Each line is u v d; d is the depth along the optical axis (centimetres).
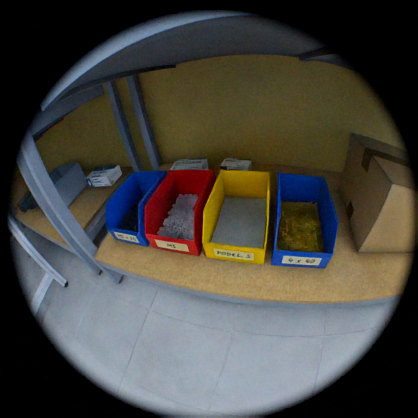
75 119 87.3
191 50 26.9
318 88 51.6
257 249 41.7
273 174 73.2
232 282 43.5
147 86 68.6
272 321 51.2
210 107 72.1
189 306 59.6
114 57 12.0
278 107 64.2
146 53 19.5
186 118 78.4
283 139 73.9
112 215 57.1
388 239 33.9
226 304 58.5
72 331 50.3
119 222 60.8
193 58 42.1
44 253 87.1
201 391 36.2
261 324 51.2
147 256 52.6
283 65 49.7
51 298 61.9
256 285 41.9
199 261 49.3
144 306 60.6
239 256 45.5
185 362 44.5
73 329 51.1
